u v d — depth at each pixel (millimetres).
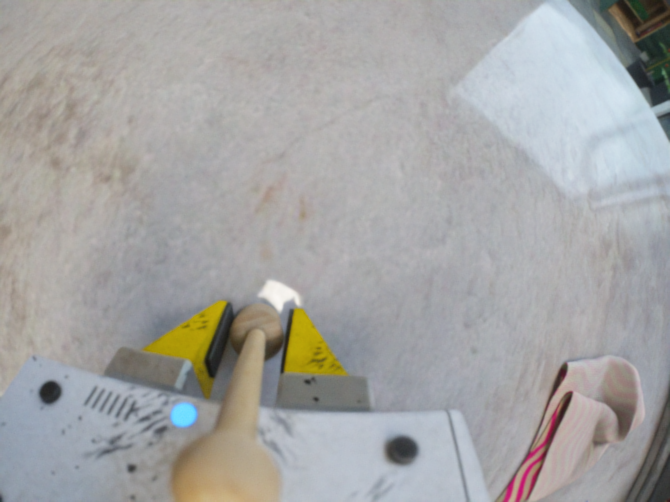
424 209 150
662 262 244
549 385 169
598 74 233
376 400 137
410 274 145
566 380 163
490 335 156
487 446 153
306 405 66
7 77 90
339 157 140
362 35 150
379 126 147
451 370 148
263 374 125
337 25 146
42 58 98
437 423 55
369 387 73
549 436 164
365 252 140
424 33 162
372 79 148
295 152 135
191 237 121
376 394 137
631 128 244
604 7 1812
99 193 110
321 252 135
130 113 115
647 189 241
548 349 169
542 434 162
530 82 186
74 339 102
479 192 160
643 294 220
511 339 160
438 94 159
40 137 100
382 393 138
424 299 146
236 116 129
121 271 111
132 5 115
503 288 160
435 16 167
